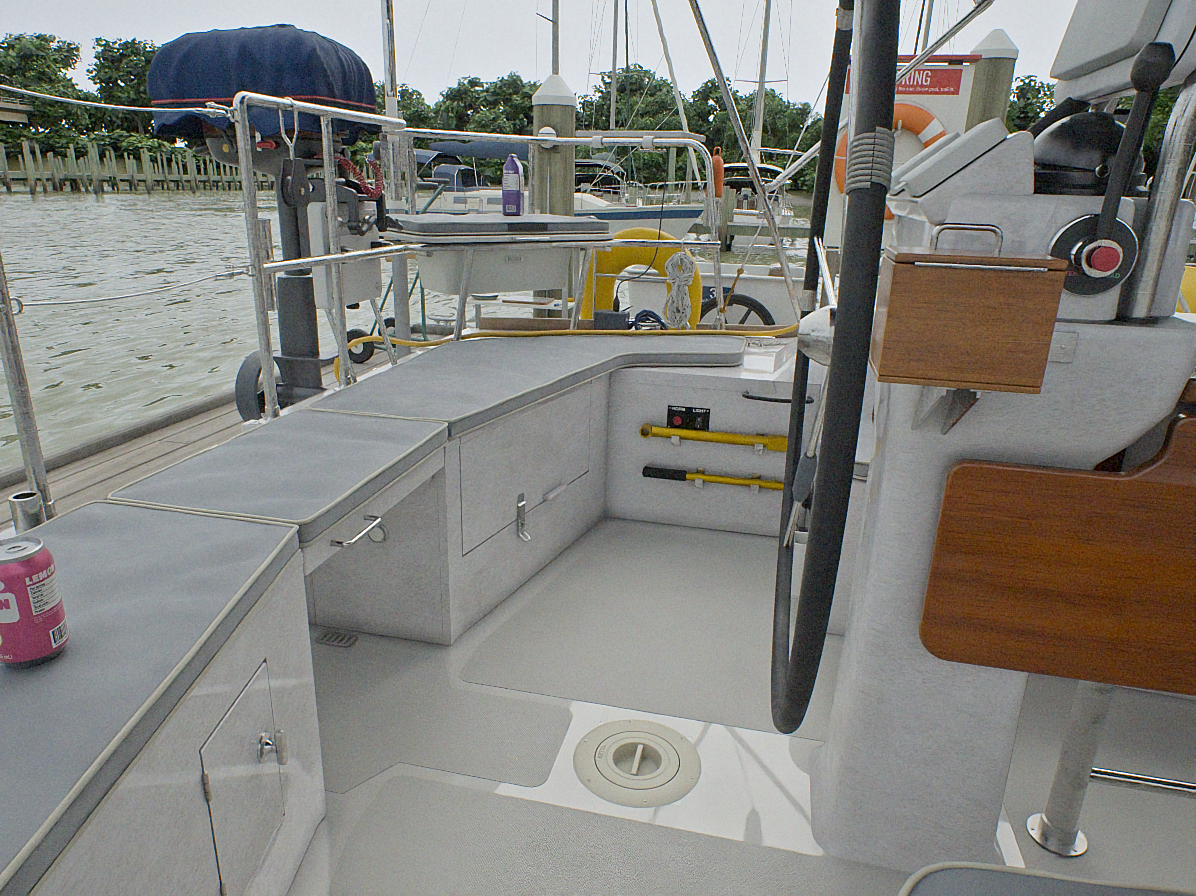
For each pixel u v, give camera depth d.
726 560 2.339
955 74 4.335
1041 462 1.065
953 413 0.986
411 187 2.730
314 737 1.301
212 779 0.957
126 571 1.009
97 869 0.739
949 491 1.071
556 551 2.321
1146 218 0.930
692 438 2.425
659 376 2.428
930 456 1.098
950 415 1.001
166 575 1.014
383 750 1.522
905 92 4.414
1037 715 1.684
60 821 0.646
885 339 0.874
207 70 1.934
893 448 1.121
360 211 2.184
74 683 0.785
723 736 1.591
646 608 2.061
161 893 0.852
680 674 1.787
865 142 0.645
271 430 1.601
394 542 1.814
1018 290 0.830
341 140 2.316
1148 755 1.573
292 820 1.224
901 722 1.242
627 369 2.444
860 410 0.666
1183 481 1.002
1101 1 1.024
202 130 2.192
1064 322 0.940
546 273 2.749
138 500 1.246
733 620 2.016
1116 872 1.297
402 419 1.714
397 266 3.152
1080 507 1.039
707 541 2.460
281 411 1.903
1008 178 0.919
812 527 0.712
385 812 1.374
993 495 1.059
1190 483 1.001
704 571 2.268
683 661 1.836
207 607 0.940
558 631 1.943
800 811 1.405
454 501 1.791
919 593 1.172
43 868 0.625
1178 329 0.916
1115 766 1.540
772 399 2.228
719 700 1.701
